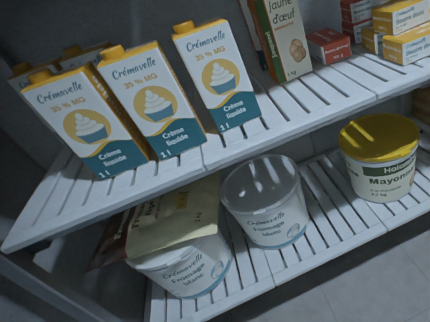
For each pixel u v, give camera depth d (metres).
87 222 0.516
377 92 0.537
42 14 0.640
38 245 0.497
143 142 0.545
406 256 0.925
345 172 1.009
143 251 0.630
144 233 0.637
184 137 0.516
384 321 0.793
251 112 0.555
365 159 0.747
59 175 0.588
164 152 0.516
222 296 0.749
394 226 0.795
